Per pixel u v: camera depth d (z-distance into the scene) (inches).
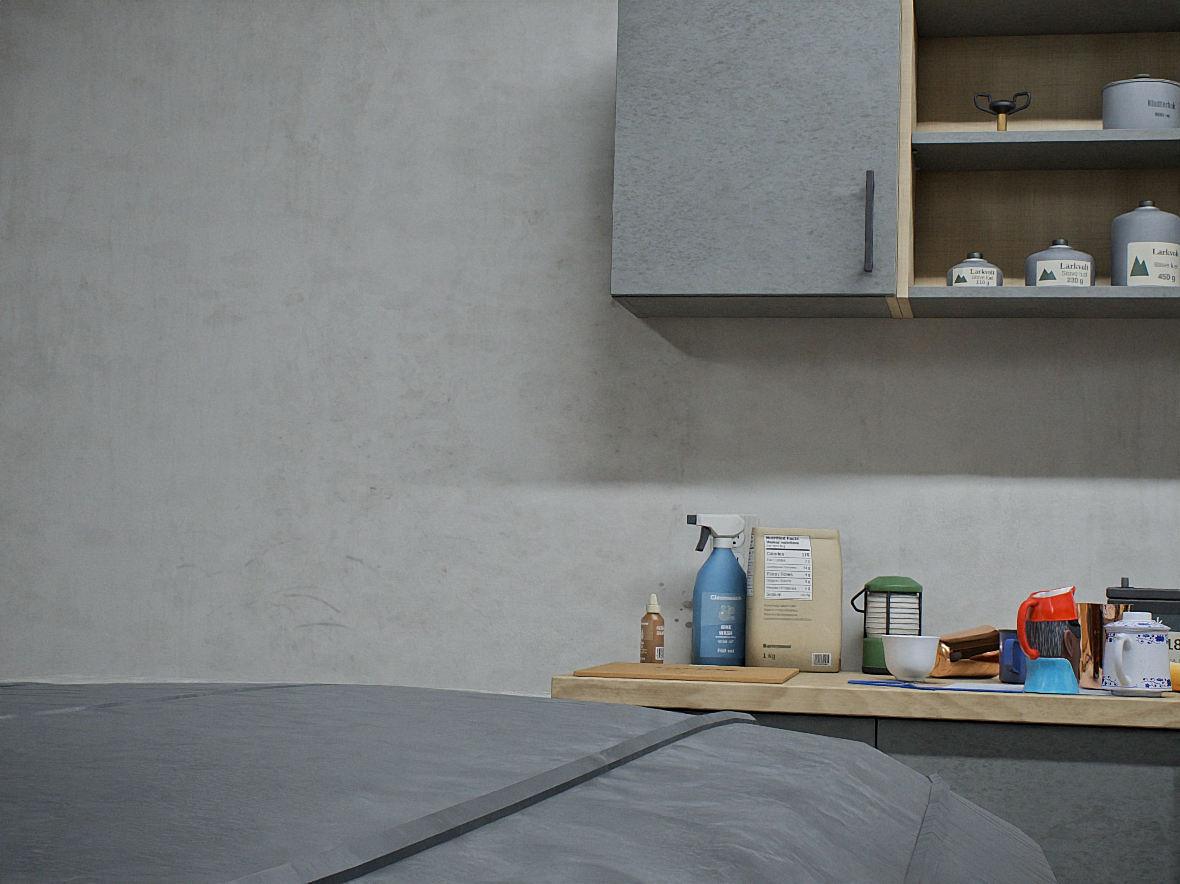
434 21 143.98
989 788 109.17
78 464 146.64
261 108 146.05
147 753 22.34
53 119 149.23
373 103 144.39
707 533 132.96
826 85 127.17
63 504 146.62
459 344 141.70
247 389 144.54
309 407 143.51
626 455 138.71
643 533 138.04
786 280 126.68
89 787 18.93
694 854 19.78
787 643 129.60
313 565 142.51
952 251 134.65
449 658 140.02
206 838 16.80
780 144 127.45
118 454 146.09
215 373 145.12
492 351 141.18
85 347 147.27
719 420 137.63
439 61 143.66
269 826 17.85
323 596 142.18
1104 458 132.40
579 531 138.93
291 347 144.14
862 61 126.85
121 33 148.71
